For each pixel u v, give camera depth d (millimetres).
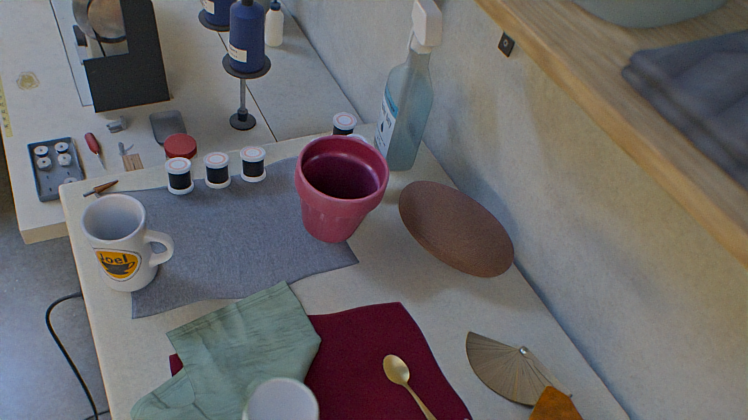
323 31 1482
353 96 1417
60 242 2097
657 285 759
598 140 787
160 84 1338
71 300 1961
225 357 830
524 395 835
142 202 1001
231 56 1110
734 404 705
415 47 938
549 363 877
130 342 850
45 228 1146
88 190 1015
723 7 569
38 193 1165
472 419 814
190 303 894
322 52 1518
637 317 801
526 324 915
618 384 863
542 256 943
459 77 1025
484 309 926
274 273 938
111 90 1306
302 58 1511
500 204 1007
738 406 701
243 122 1339
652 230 746
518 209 968
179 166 993
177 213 996
